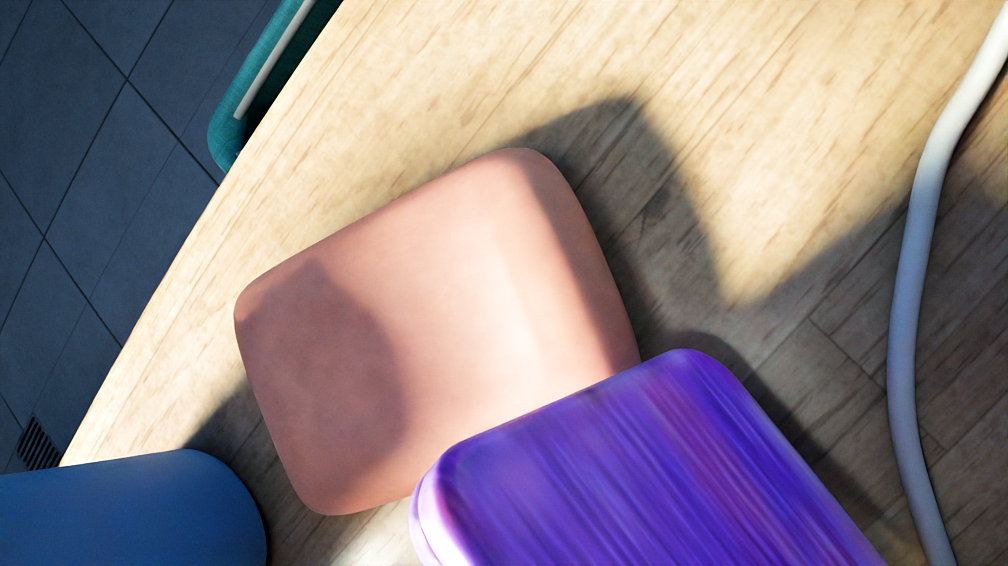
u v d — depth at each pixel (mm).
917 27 155
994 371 154
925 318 159
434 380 174
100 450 254
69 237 1559
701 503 134
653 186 180
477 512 111
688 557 124
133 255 1484
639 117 180
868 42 160
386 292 176
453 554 108
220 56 1378
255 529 218
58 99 1558
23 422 1664
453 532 108
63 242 1568
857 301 164
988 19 150
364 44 205
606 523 121
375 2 204
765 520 139
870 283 163
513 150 171
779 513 142
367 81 206
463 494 112
